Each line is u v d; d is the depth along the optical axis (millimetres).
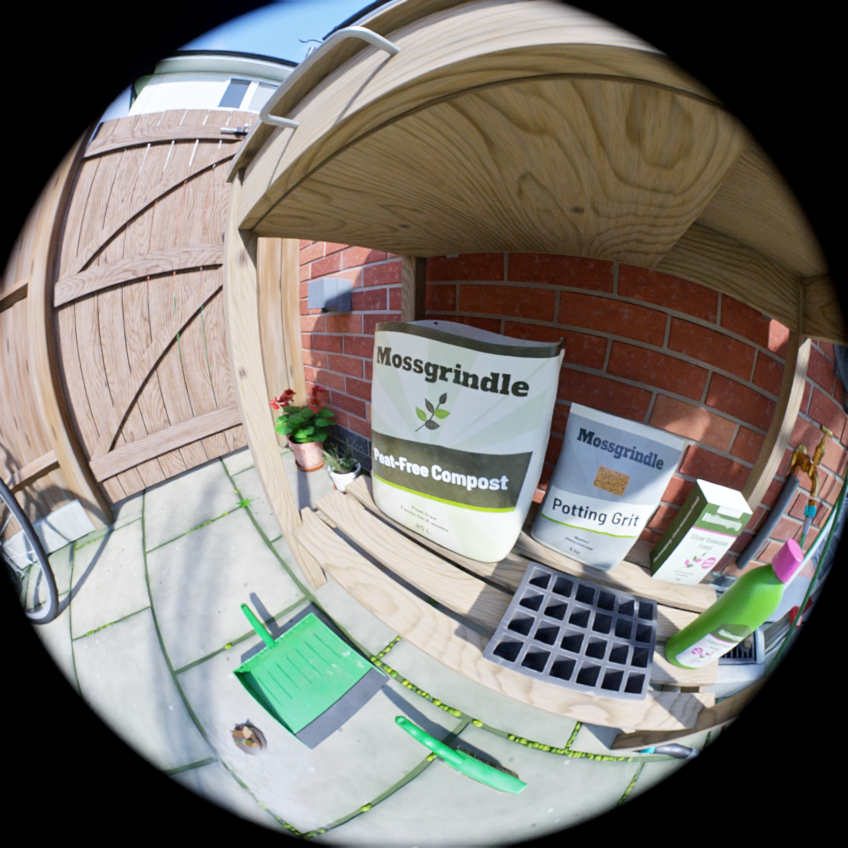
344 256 710
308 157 105
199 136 269
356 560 372
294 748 121
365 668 328
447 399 308
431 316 591
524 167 113
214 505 703
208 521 632
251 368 294
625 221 140
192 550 501
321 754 125
